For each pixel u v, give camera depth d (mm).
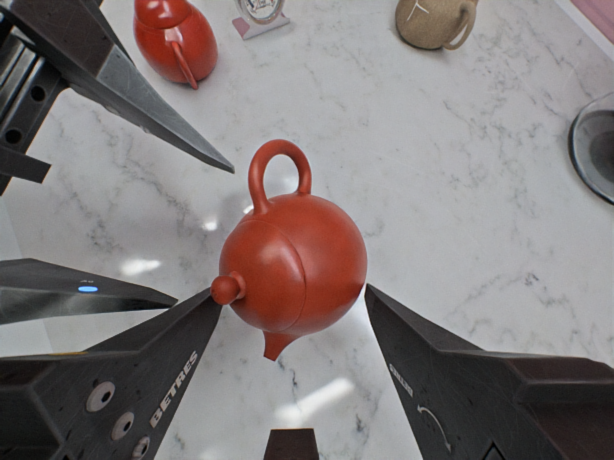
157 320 80
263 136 230
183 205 209
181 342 83
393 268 208
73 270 110
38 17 69
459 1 222
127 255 196
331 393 182
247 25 260
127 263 194
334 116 241
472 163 239
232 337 187
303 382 183
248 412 176
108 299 89
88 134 218
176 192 211
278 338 108
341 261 96
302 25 266
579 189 240
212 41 218
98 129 220
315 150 230
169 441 168
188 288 193
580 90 271
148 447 71
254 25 248
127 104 91
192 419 172
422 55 268
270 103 239
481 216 226
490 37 281
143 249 198
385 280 205
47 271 100
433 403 72
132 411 64
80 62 78
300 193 119
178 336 81
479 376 56
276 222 95
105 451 56
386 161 233
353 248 103
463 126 249
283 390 181
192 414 173
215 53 227
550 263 219
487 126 251
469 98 258
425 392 76
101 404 52
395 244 214
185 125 97
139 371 65
